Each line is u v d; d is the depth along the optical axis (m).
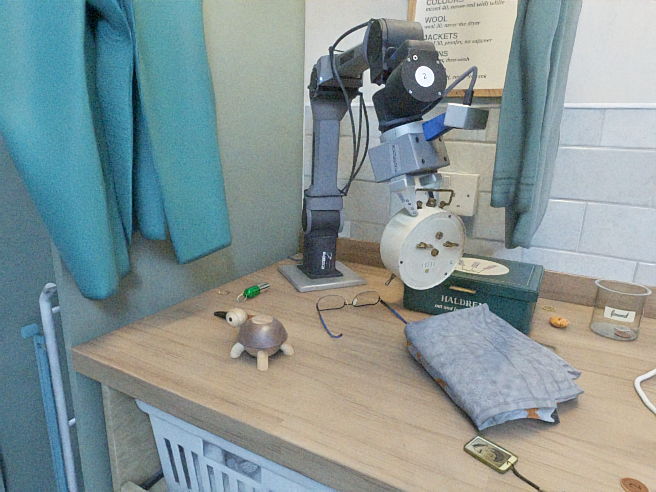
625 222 0.836
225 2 0.823
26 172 0.544
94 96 0.581
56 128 0.536
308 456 0.469
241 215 0.959
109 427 0.717
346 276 0.980
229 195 0.915
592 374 0.632
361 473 0.439
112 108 0.580
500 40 0.864
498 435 0.497
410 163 0.527
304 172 1.151
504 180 0.437
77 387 0.679
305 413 0.524
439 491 0.417
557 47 0.427
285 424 0.503
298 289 0.914
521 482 0.431
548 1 0.371
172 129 0.645
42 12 0.515
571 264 0.896
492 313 0.690
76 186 0.555
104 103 0.583
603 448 0.482
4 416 0.908
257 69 0.931
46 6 0.513
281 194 1.081
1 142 0.828
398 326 0.765
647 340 0.744
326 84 0.791
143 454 0.780
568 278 0.889
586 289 0.878
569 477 0.439
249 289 0.861
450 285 0.781
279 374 0.604
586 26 0.800
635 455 0.473
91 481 0.727
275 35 0.966
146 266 0.758
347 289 0.934
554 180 0.878
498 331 0.619
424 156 0.543
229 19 0.839
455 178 0.936
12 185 0.855
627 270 0.852
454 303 0.790
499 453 0.463
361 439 0.483
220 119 0.859
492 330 0.621
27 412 0.948
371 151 0.553
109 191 0.621
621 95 0.797
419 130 0.554
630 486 0.427
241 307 0.823
